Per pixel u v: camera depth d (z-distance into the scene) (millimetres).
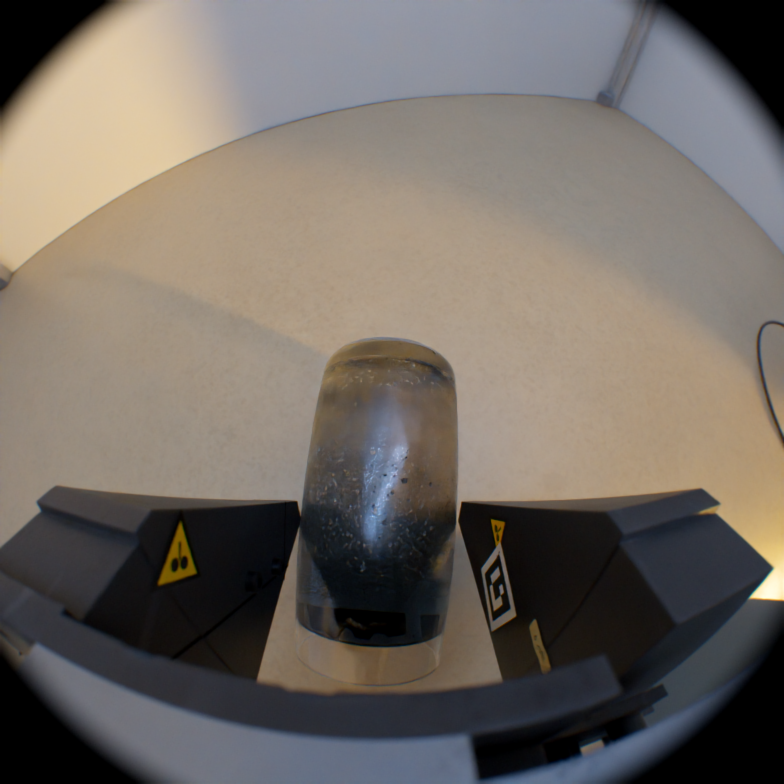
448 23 274
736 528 139
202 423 183
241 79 267
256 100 301
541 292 218
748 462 157
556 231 247
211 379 195
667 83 315
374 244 237
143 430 181
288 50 256
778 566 119
